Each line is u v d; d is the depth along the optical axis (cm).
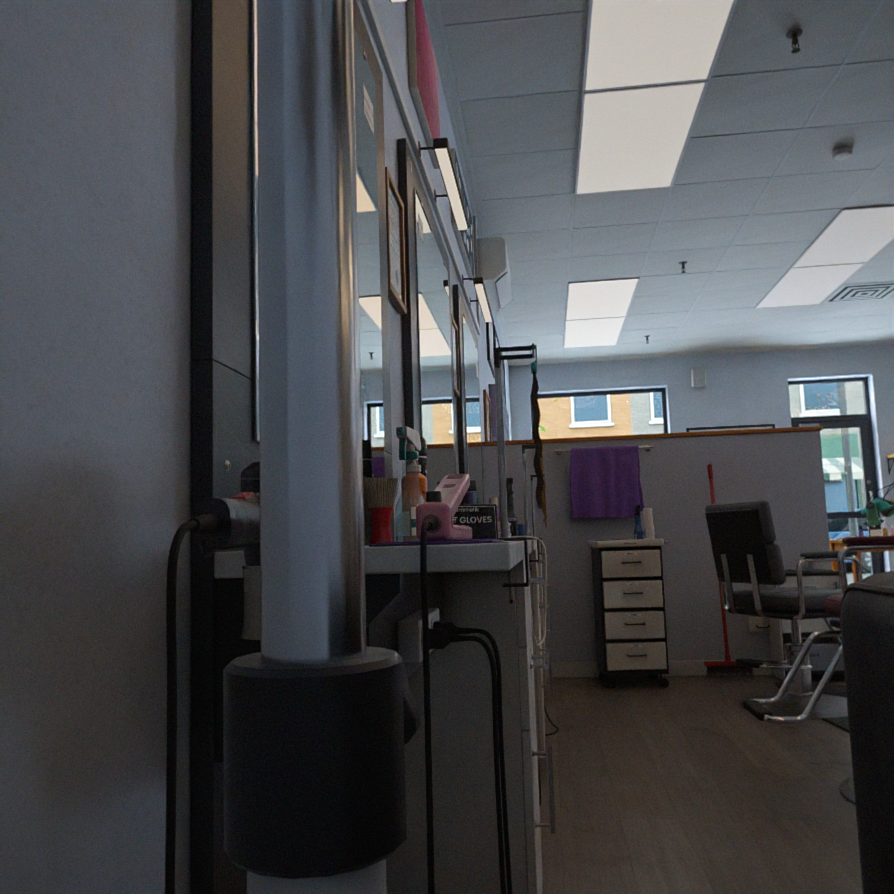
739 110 419.7
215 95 99.1
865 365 966.6
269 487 24.5
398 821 23.7
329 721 22.4
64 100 71.8
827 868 210.5
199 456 93.6
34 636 64.3
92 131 76.2
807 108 419.7
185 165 96.3
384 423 194.9
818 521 503.6
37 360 66.3
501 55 365.1
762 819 247.8
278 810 22.1
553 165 474.5
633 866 215.7
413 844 152.1
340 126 25.9
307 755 22.2
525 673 153.1
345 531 24.4
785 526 505.7
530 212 541.8
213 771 89.7
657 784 285.9
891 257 655.7
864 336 923.6
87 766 70.7
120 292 80.0
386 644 100.4
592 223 564.5
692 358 992.1
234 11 106.9
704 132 441.6
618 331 860.8
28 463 64.5
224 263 99.5
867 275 700.6
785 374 976.8
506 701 152.8
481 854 150.5
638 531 494.8
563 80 386.7
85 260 74.0
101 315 76.3
